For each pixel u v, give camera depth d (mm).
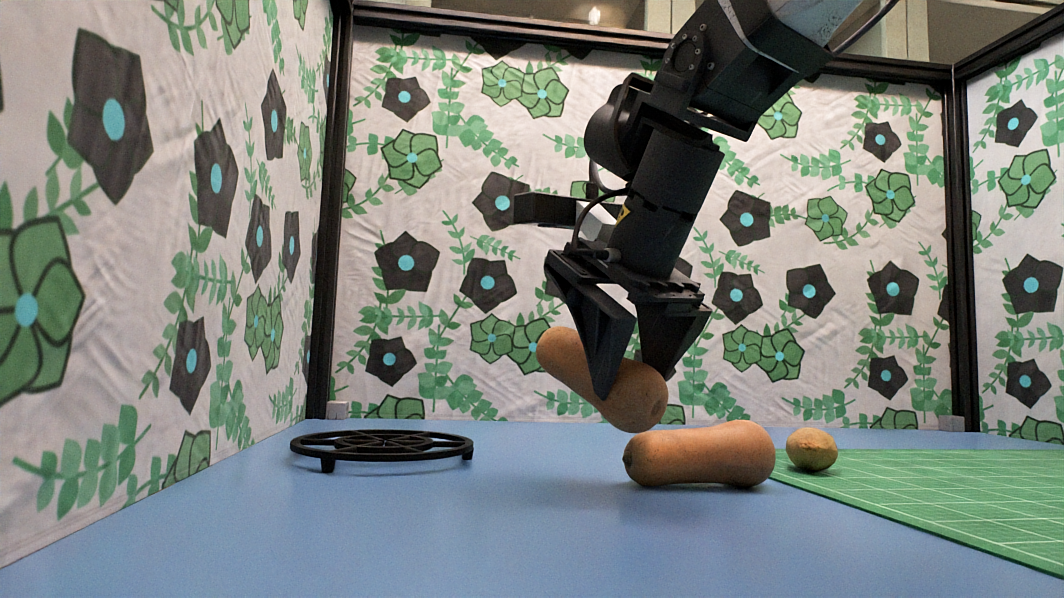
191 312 495
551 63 1074
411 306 1000
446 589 283
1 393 285
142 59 398
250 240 634
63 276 327
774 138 1120
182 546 330
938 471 644
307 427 838
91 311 354
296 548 333
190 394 501
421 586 286
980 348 1097
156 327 436
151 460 438
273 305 731
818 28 390
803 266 1103
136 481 418
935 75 1146
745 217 1097
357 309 988
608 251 475
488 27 1033
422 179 1022
